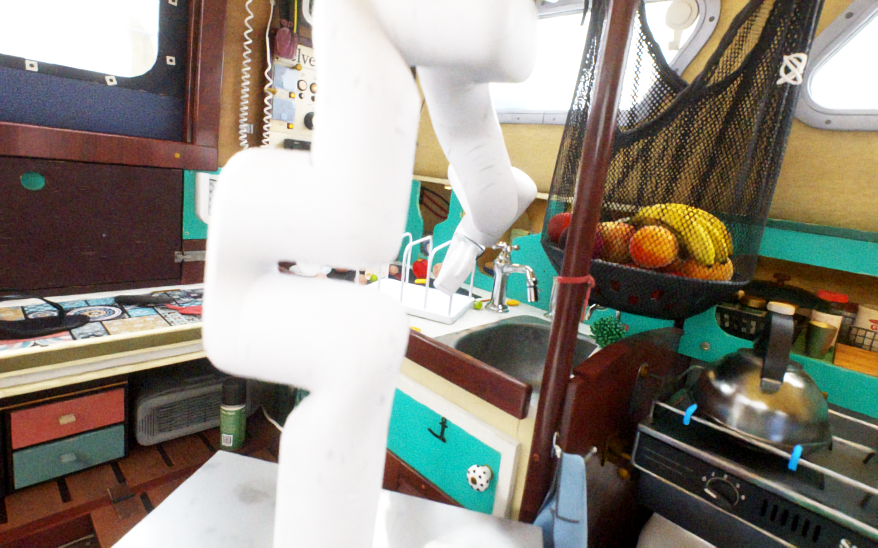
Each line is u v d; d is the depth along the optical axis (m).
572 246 0.596
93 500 0.819
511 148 1.239
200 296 1.073
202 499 0.553
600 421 0.717
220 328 0.370
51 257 0.940
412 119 0.372
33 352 0.698
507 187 0.642
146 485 0.869
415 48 0.400
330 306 0.372
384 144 0.354
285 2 1.151
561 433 0.641
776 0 0.615
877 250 0.745
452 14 0.370
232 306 0.371
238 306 0.372
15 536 0.729
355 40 0.345
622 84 0.560
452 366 0.746
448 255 0.871
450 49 0.390
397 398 0.853
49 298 0.948
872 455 0.664
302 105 1.257
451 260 0.830
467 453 0.739
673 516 0.684
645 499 0.712
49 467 0.840
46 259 0.934
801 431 0.619
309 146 1.269
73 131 0.918
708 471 0.631
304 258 0.380
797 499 0.563
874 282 1.105
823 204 0.812
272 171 0.361
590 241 0.591
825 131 0.793
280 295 0.379
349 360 0.360
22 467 0.811
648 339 0.792
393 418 0.864
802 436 0.620
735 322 0.933
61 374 0.742
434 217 1.742
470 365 0.719
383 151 0.355
